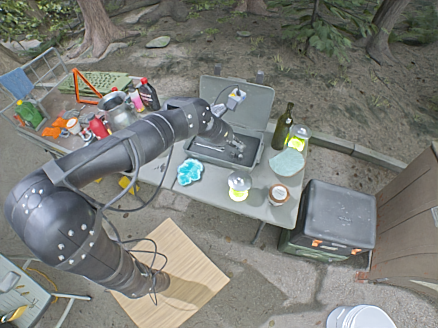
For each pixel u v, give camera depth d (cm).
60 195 17.0
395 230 101.8
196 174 98.3
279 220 85.3
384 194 130.9
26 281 87.8
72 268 18.2
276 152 105.3
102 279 26.4
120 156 26.7
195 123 37.1
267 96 92.0
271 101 92.6
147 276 46.6
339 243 93.1
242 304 125.9
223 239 153.2
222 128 51.5
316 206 103.8
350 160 190.2
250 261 143.2
